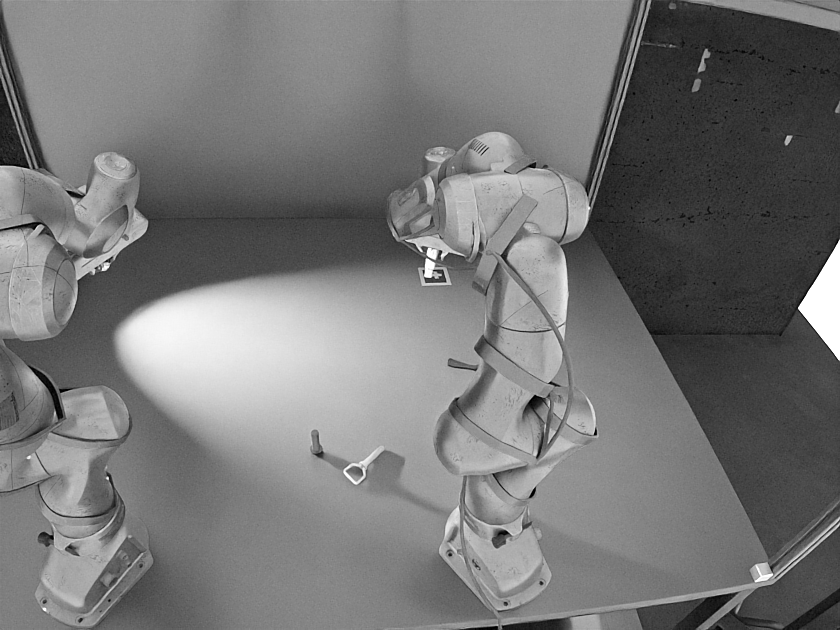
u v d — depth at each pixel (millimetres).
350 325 1475
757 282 2673
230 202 1783
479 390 777
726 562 1040
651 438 1266
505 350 732
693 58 1908
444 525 1070
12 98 1441
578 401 828
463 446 769
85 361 1303
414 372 1367
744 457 2299
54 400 671
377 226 1842
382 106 1626
